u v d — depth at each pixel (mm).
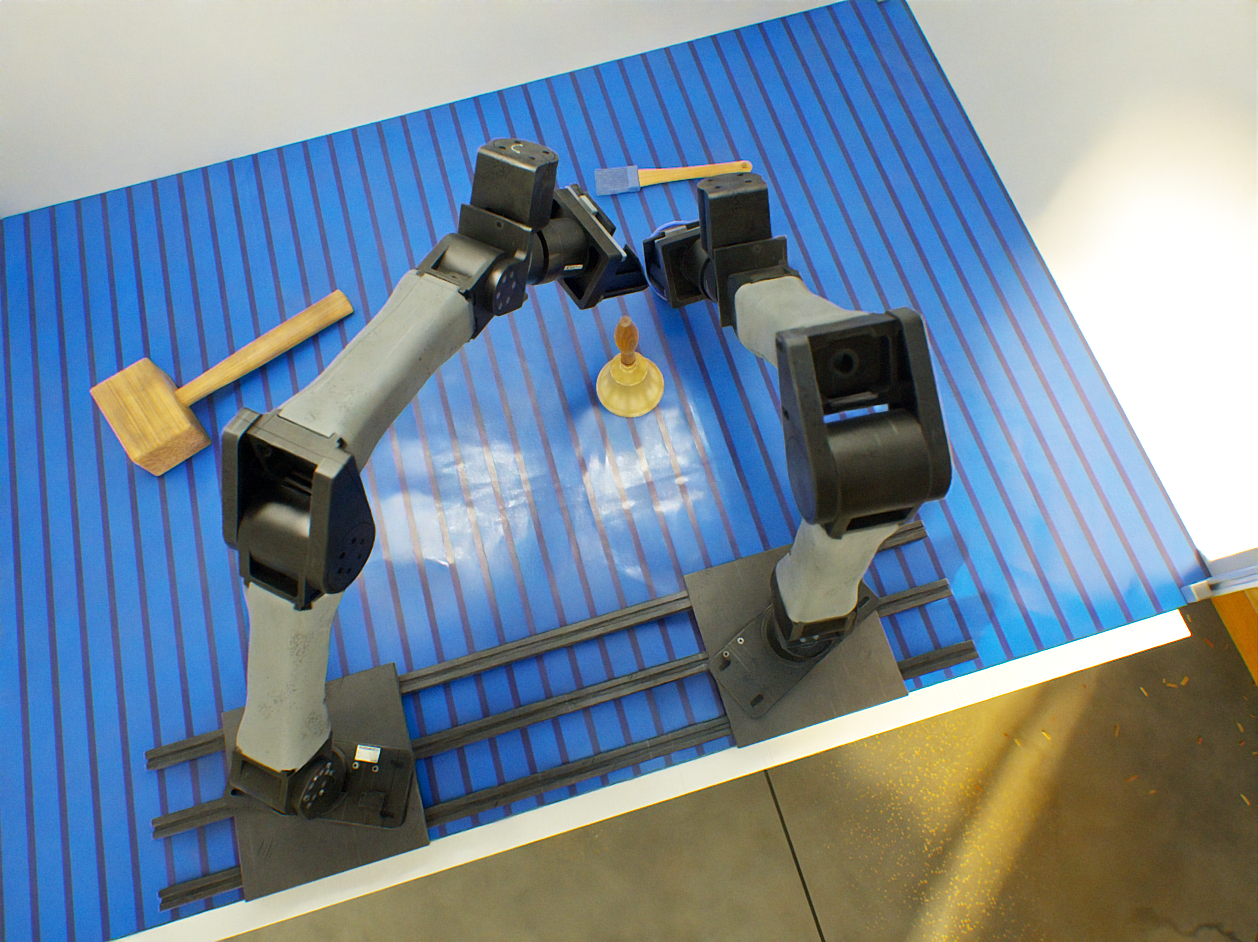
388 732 819
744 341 655
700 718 838
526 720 823
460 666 846
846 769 1578
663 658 858
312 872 780
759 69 1099
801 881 1519
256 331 998
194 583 901
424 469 934
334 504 516
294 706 628
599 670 856
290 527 545
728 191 696
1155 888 1496
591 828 1560
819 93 1083
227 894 801
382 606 886
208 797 830
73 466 950
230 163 1079
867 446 473
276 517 547
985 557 880
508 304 674
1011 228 1008
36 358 997
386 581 894
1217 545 845
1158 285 823
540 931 1508
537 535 905
